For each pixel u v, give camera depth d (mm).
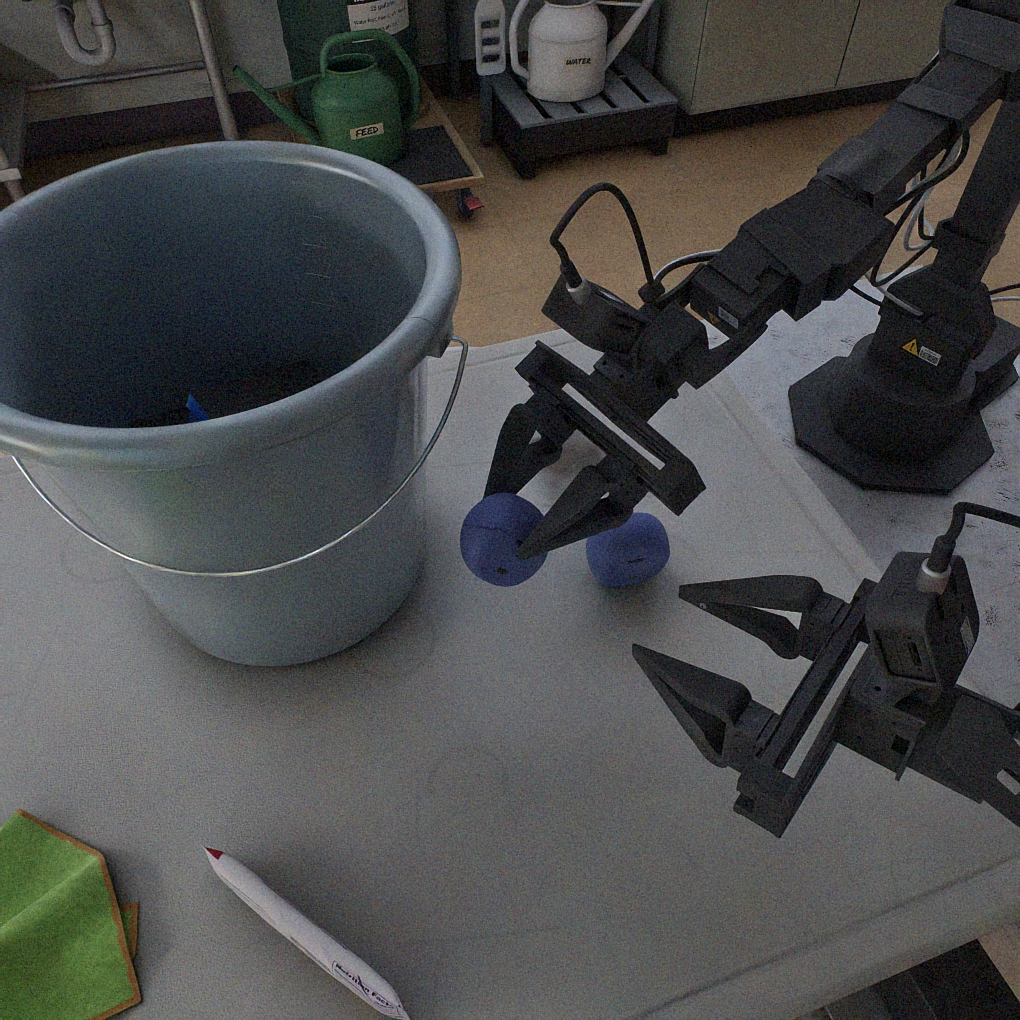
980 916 485
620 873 502
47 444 364
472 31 2760
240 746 556
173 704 576
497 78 2563
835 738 424
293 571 490
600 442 521
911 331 818
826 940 479
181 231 559
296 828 521
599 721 566
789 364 984
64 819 525
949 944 478
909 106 551
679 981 464
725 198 2420
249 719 569
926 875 500
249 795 534
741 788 392
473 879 500
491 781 539
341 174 525
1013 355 933
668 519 681
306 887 498
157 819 525
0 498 701
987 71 546
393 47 2148
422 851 511
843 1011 964
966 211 723
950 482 849
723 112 2657
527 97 2478
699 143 2637
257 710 573
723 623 616
